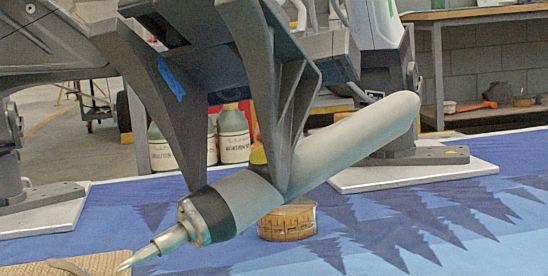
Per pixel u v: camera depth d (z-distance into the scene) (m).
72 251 0.620
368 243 0.573
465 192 0.700
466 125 4.820
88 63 0.377
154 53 0.372
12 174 0.742
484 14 3.875
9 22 0.366
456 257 0.523
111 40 0.347
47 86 12.540
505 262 0.504
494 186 0.712
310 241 0.591
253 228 0.642
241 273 0.530
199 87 0.418
